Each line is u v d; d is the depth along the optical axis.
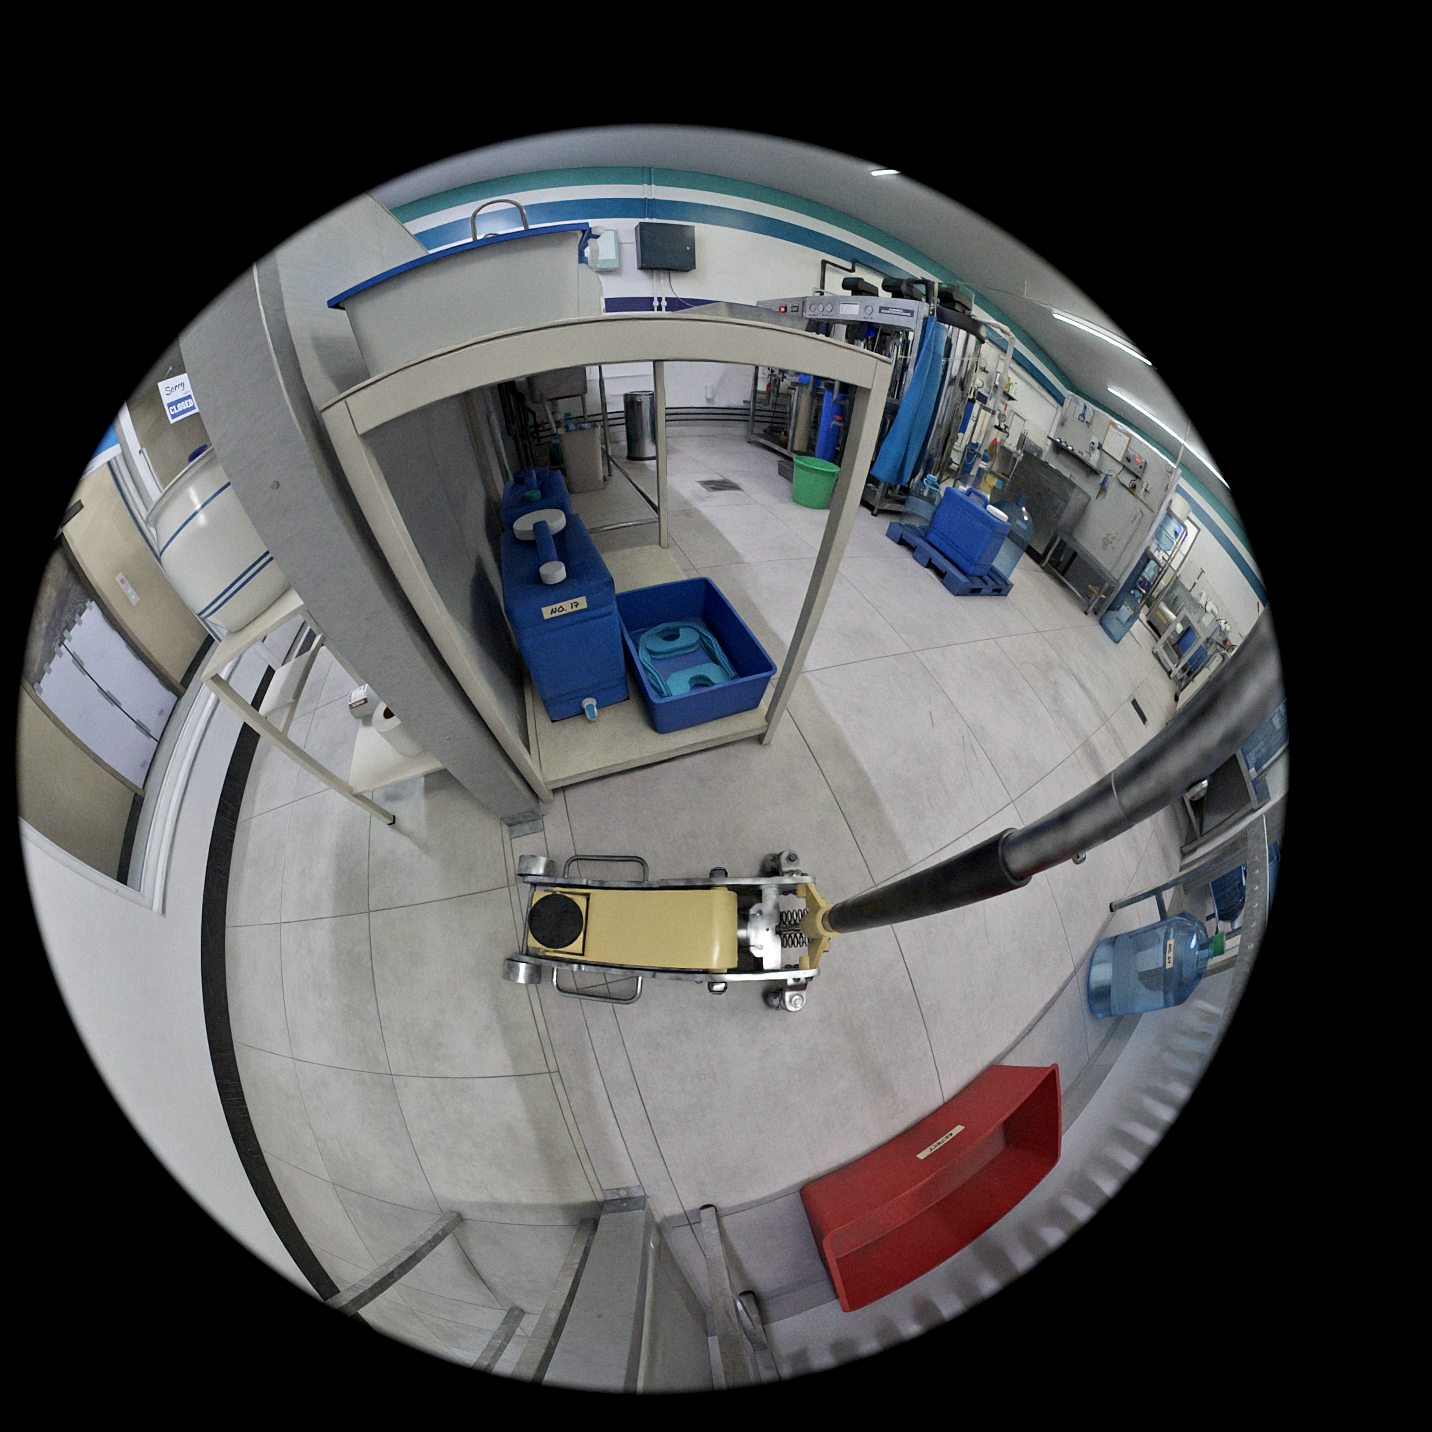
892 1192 0.226
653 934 0.548
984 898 0.180
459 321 0.131
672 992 0.605
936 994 0.539
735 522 1.479
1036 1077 0.259
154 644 0.930
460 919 0.678
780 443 2.172
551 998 0.601
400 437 0.298
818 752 0.851
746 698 0.759
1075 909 0.547
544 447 2.331
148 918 0.277
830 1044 0.525
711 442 2.408
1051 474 1.087
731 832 0.762
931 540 1.311
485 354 0.151
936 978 0.557
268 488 0.135
